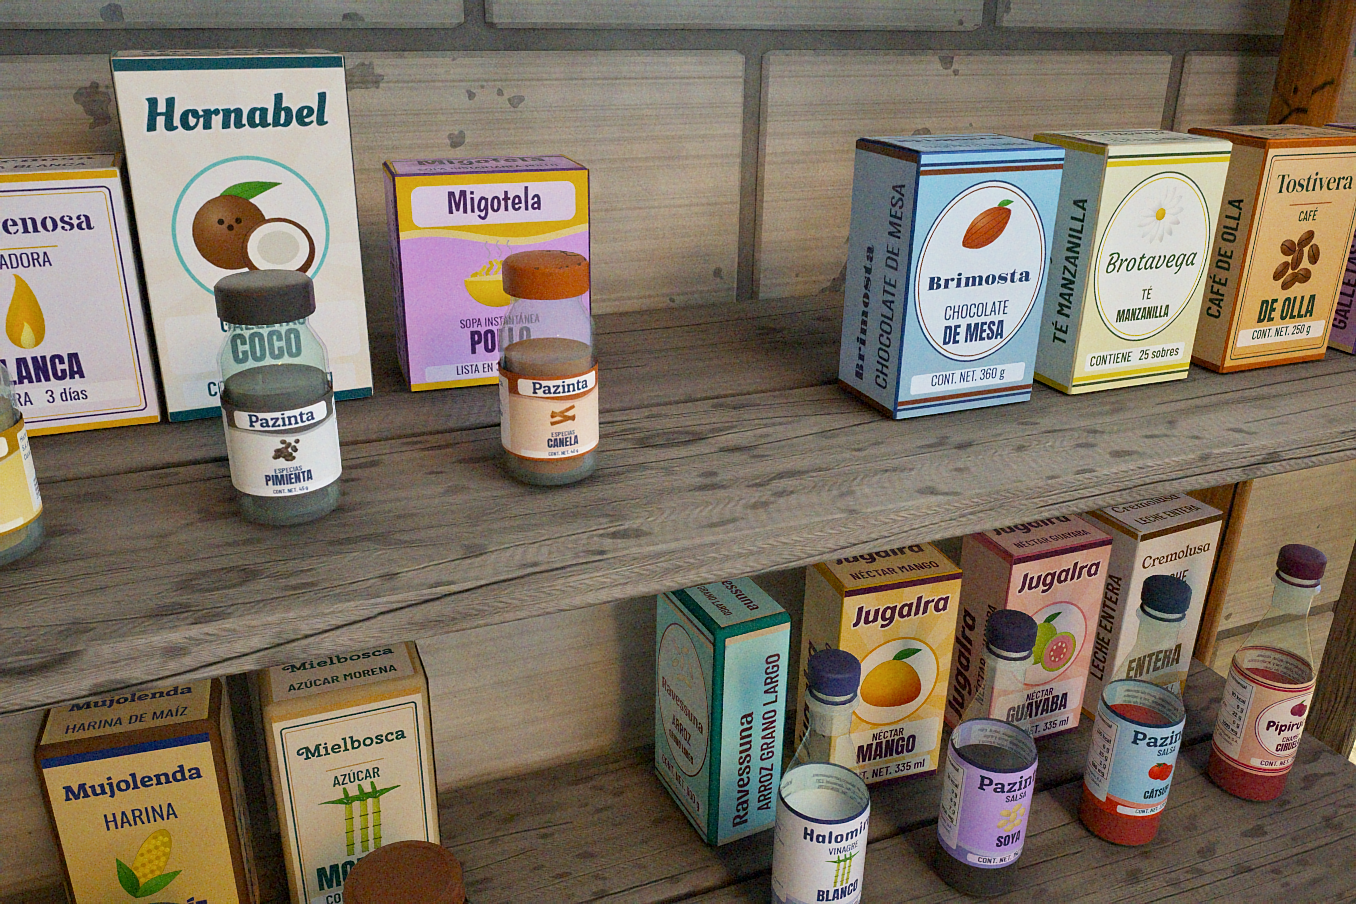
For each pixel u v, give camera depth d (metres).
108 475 0.520
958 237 0.567
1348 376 0.683
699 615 0.777
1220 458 0.571
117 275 0.540
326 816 0.703
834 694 0.673
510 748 0.921
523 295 0.477
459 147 0.731
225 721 0.685
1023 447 0.565
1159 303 0.637
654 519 0.481
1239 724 0.866
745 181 0.825
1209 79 0.950
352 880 0.614
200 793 0.661
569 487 0.511
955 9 0.833
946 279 0.574
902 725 0.875
